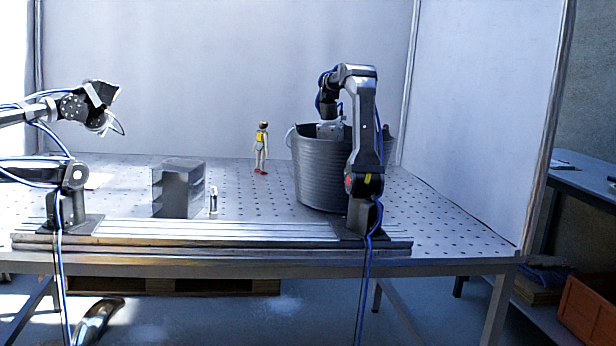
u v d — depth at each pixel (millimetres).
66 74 1740
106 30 1722
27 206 1190
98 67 1757
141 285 2232
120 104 1808
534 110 1151
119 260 971
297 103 1936
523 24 1197
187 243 1000
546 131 1065
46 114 884
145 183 1493
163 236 995
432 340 2018
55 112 891
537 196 1109
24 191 1305
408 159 1969
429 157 1783
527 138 1178
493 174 1340
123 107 1814
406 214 1406
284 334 1987
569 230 2337
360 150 1079
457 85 1557
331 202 1344
